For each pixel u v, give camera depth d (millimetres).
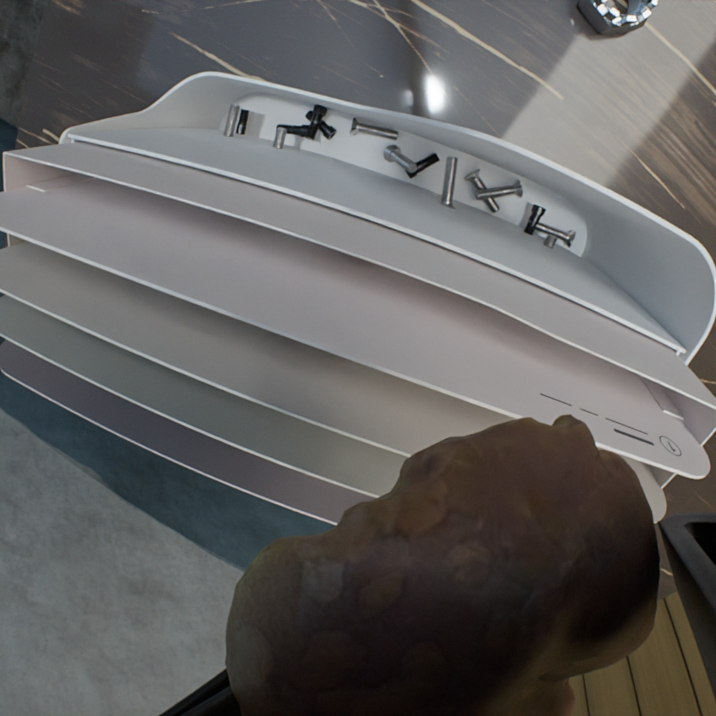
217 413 142
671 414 144
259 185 167
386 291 153
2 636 346
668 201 264
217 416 141
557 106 251
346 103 202
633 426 124
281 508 767
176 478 687
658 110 234
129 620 463
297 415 121
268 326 108
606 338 138
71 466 580
